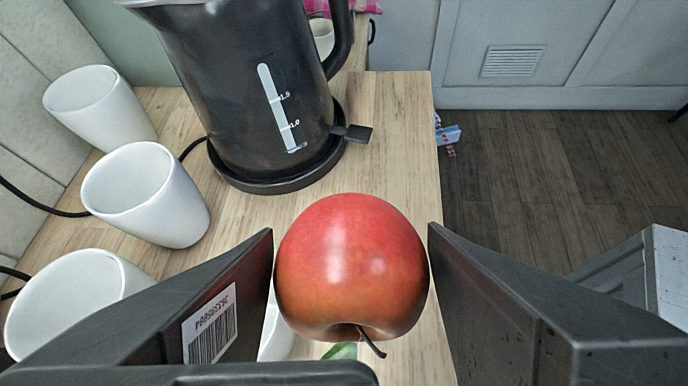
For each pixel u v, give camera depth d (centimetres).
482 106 164.6
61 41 39.4
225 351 8.3
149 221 28.0
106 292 28.8
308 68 30.3
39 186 37.4
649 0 117.9
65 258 24.5
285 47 27.0
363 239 10.4
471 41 136.6
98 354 5.2
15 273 30.9
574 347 5.1
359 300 9.9
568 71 145.2
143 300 6.9
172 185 28.2
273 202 37.6
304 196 37.8
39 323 24.0
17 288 33.9
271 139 32.3
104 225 37.5
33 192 36.8
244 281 9.6
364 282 9.9
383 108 44.7
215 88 27.5
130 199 33.0
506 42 135.8
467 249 9.3
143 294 7.2
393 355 28.2
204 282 7.7
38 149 37.2
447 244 10.3
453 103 164.4
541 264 121.0
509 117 161.9
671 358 5.1
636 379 5.1
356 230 10.6
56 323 25.3
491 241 127.3
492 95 158.2
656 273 30.3
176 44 25.1
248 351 9.8
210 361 7.4
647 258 32.1
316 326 10.6
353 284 9.9
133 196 33.3
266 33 25.1
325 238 10.6
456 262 9.6
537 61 141.3
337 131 37.5
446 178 144.7
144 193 34.3
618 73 144.2
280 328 21.4
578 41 133.1
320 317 10.3
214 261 9.1
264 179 37.1
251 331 10.0
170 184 27.9
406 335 29.0
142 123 39.9
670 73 142.2
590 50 134.8
